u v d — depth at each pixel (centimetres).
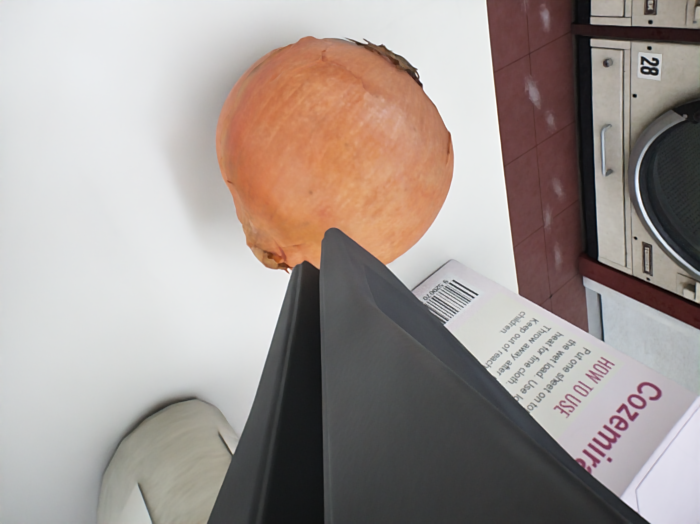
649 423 19.6
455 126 26.6
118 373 19.5
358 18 21.8
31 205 16.7
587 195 195.0
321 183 14.2
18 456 18.3
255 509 5.3
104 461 20.0
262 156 14.6
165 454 18.6
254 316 22.3
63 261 17.6
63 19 16.0
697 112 144.5
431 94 25.1
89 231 17.8
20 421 18.1
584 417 20.2
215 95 19.1
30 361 17.8
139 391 20.1
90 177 17.4
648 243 183.8
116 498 18.7
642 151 165.7
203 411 20.5
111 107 17.3
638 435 19.3
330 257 8.0
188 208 19.5
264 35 19.7
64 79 16.4
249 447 6.2
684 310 183.2
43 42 15.9
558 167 188.4
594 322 227.5
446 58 25.1
